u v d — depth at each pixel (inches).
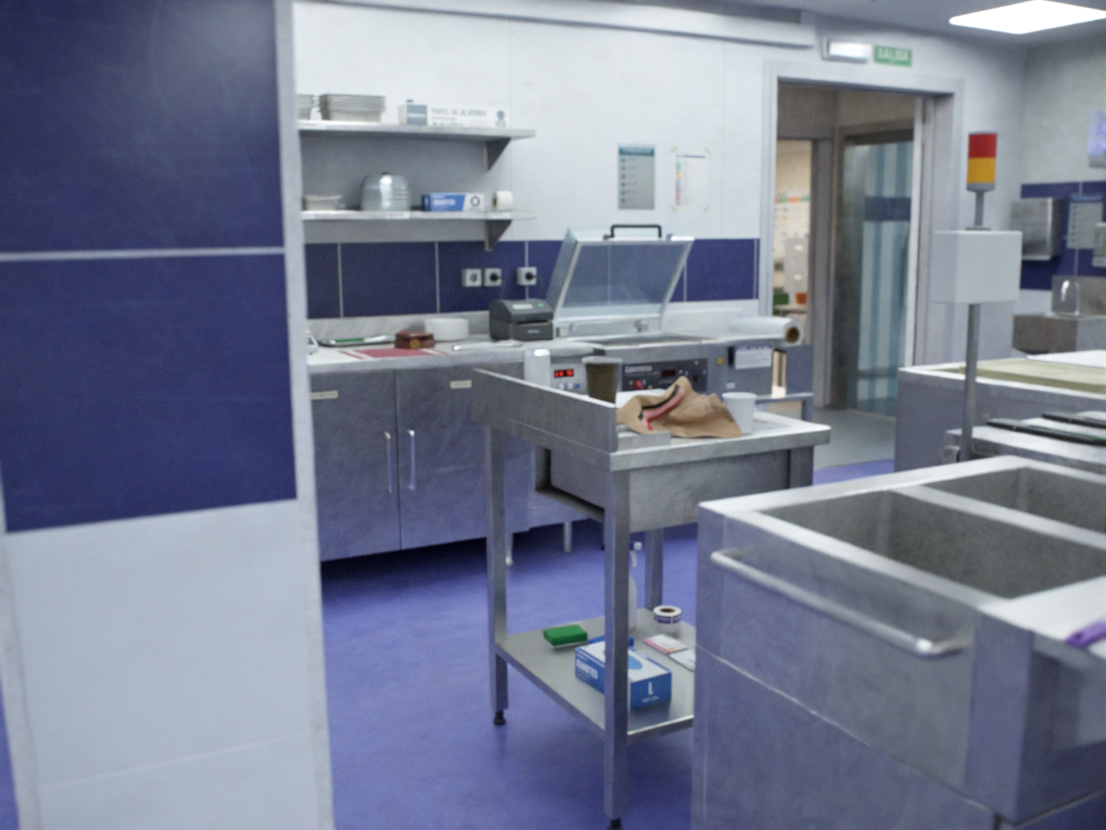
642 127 200.10
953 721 50.92
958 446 91.93
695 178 207.29
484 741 110.95
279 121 51.22
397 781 102.73
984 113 241.74
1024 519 64.11
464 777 103.45
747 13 207.20
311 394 149.44
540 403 95.36
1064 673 47.49
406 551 178.99
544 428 95.09
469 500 163.60
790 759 62.60
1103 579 52.66
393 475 157.14
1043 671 47.25
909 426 136.47
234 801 55.42
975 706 49.61
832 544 59.54
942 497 69.81
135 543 51.09
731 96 208.39
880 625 52.30
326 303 177.15
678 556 174.75
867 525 72.51
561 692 100.01
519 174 189.85
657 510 91.41
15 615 48.98
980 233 84.03
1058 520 76.96
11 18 45.12
